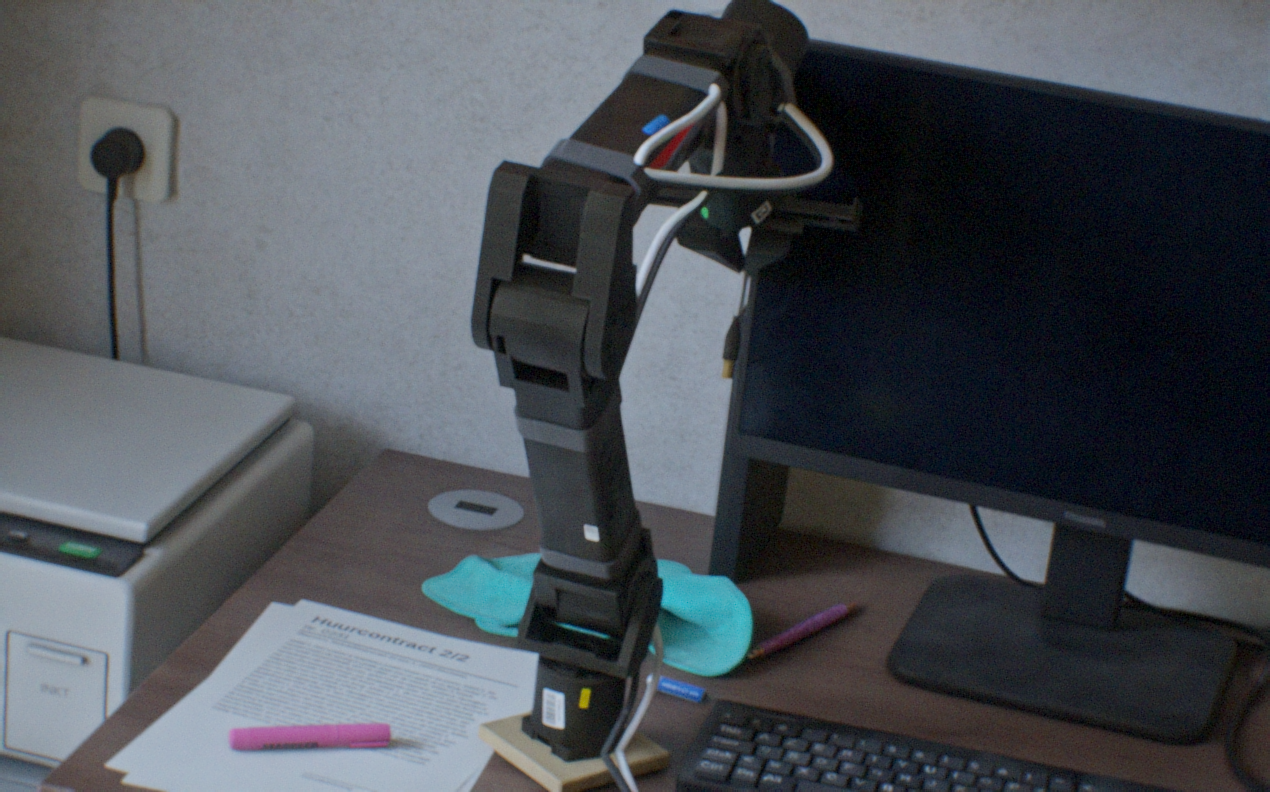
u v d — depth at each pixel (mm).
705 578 2269
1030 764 2086
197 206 2543
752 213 2112
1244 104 2277
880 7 2330
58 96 2546
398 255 2507
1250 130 2091
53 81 2542
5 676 2236
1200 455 2178
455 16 2426
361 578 2297
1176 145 2111
